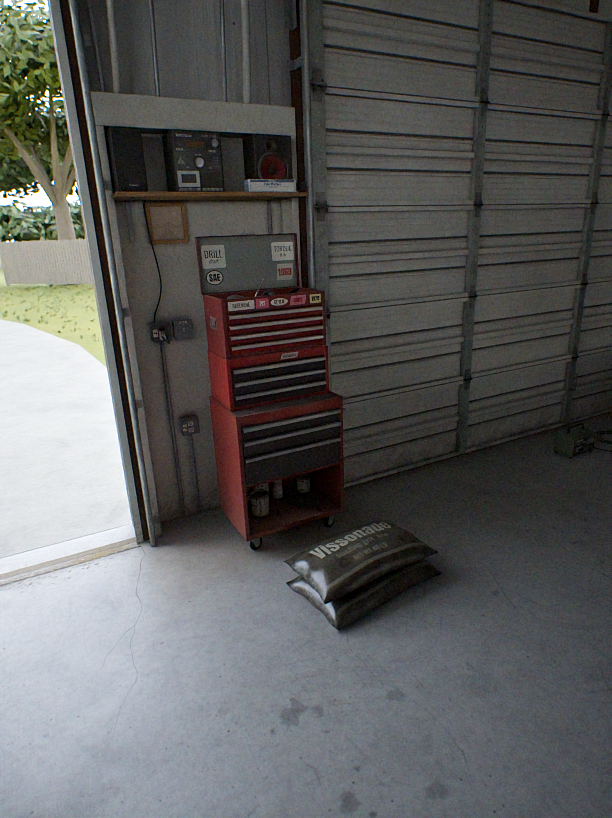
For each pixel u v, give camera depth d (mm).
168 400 3098
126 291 2723
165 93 2762
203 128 2691
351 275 3313
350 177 3127
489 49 3299
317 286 3165
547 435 4489
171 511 3332
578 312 4361
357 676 2128
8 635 2419
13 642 2376
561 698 1996
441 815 1613
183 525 3291
